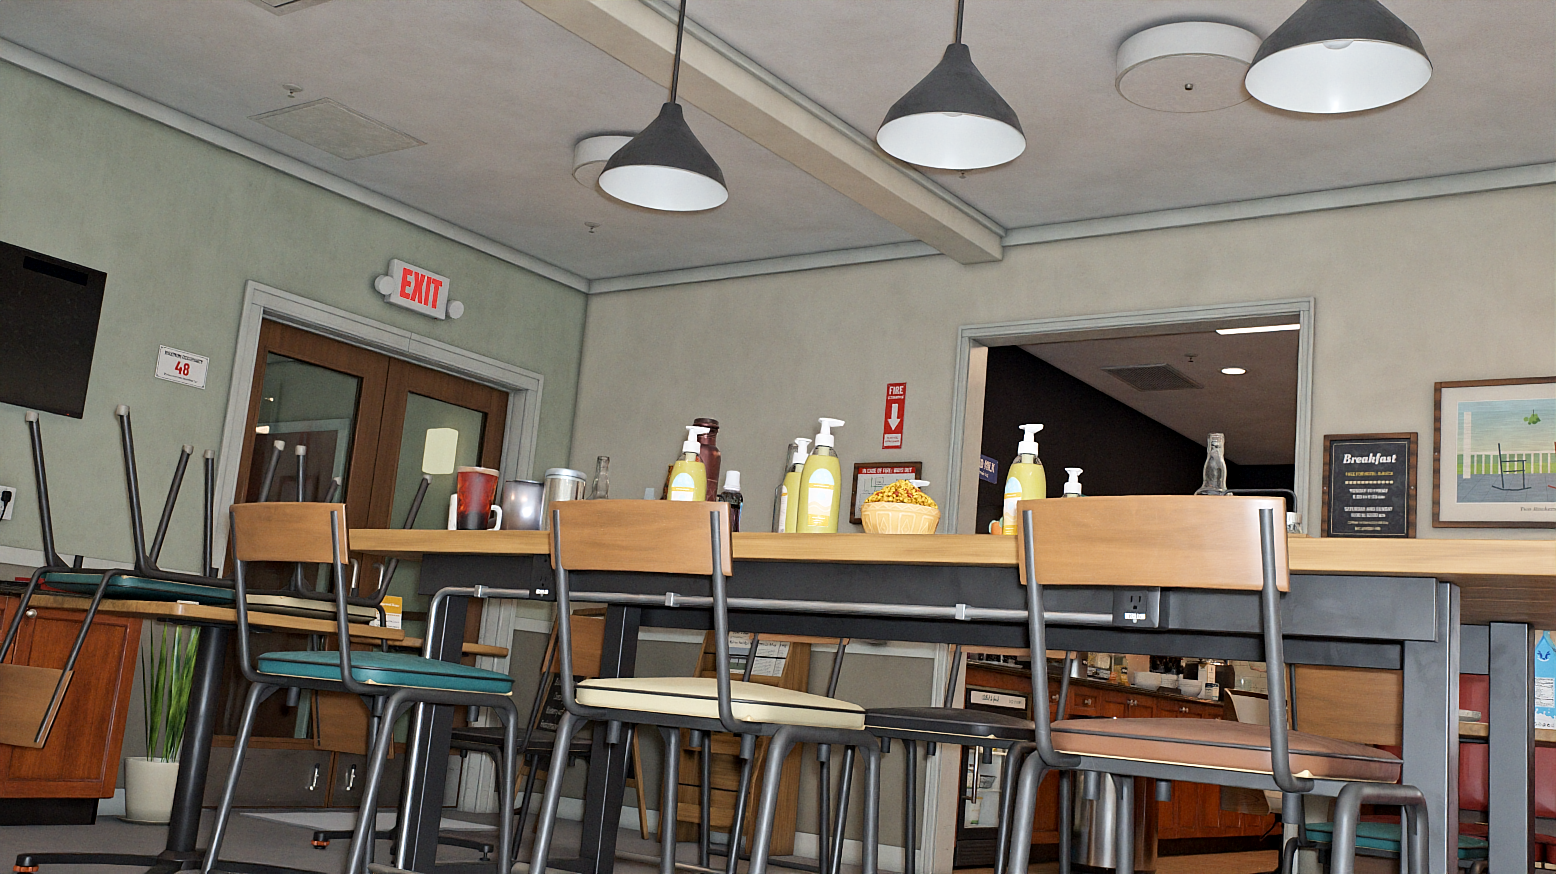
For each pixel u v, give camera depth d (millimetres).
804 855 6587
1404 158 5421
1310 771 1696
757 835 2115
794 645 6664
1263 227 5936
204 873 2751
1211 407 9649
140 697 5901
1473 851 3651
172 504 4427
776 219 6721
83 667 5329
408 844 3106
